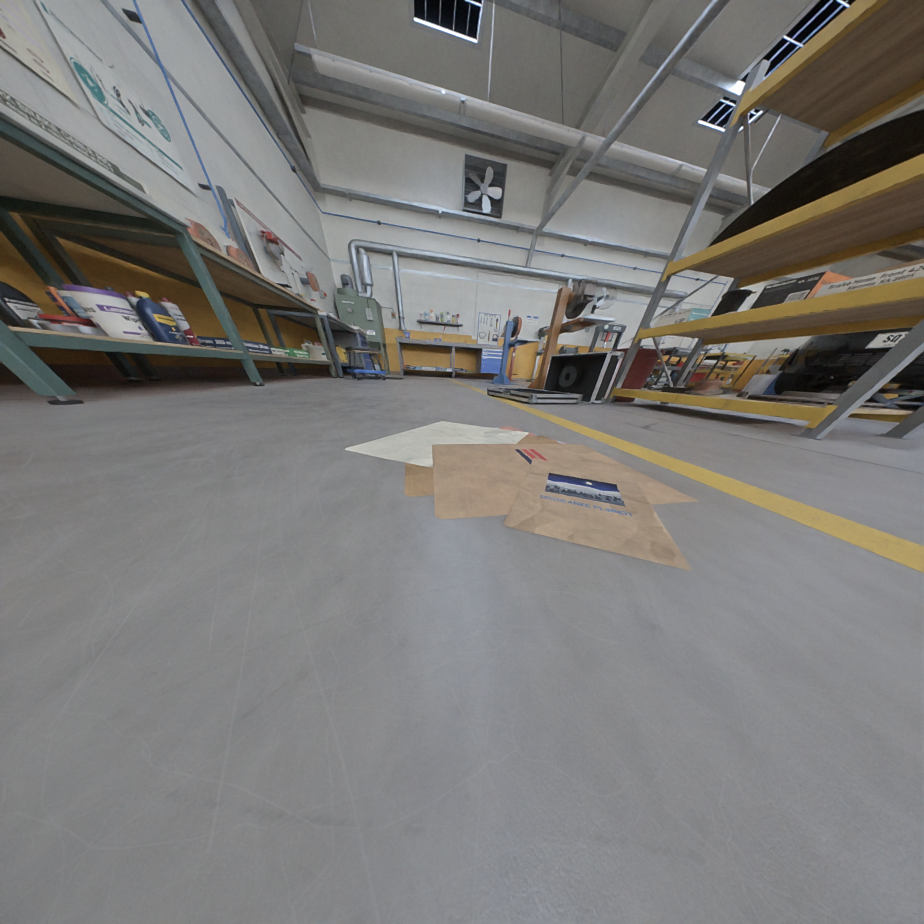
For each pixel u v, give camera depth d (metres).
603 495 0.290
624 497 0.288
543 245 4.555
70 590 0.141
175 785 0.079
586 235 4.586
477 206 4.067
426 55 2.722
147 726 0.091
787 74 0.732
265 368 2.328
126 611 0.131
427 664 0.115
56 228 0.950
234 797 0.077
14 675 0.103
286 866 0.067
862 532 0.246
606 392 1.392
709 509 0.275
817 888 0.068
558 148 3.632
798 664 0.124
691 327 1.034
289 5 2.402
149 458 0.327
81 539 0.180
